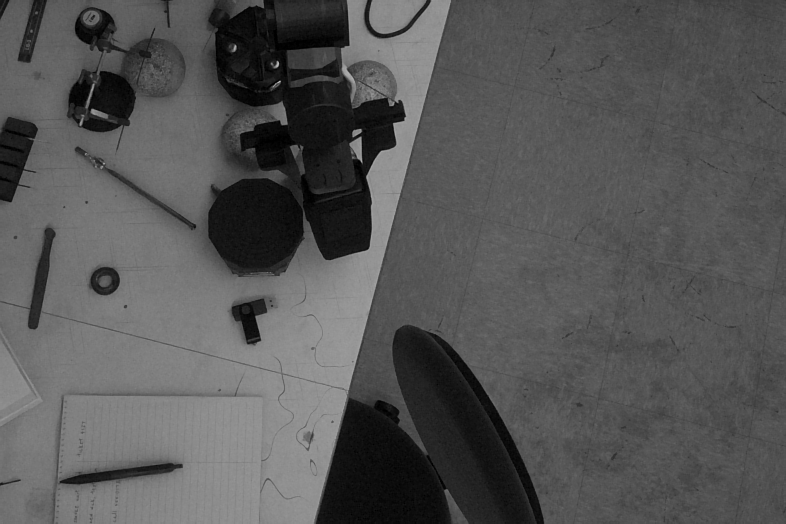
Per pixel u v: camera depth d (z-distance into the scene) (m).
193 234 1.422
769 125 2.495
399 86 1.489
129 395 1.365
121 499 1.326
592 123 2.476
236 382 1.376
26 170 1.414
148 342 1.383
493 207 2.413
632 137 2.471
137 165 1.443
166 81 1.437
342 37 1.097
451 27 2.520
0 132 1.445
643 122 2.482
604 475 2.275
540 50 2.516
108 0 1.501
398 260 2.372
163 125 1.459
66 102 1.460
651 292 2.381
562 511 2.252
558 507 2.254
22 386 1.309
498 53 2.509
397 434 1.761
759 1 2.575
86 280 1.400
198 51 1.488
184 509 1.327
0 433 1.346
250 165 1.437
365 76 1.452
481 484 1.429
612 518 2.253
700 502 2.270
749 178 2.459
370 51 1.500
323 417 1.370
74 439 1.342
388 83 1.456
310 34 1.064
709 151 2.472
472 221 2.403
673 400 2.322
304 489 1.346
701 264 2.402
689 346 2.354
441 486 1.758
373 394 2.295
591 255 2.396
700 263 2.403
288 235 1.363
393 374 2.308
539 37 2.524
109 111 1.445
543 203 2.421
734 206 2.441
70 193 1.429
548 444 2.286
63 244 1.411
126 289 1.400
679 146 2.471
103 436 1.345
